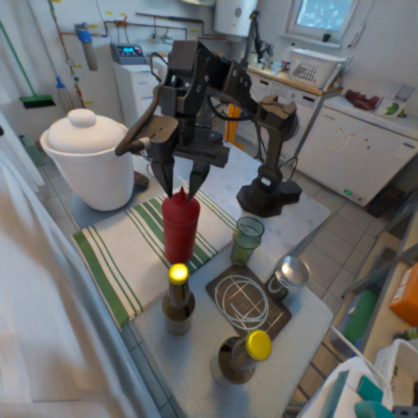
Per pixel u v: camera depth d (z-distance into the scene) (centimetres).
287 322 44.0
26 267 34.0
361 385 32.9
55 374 24.2
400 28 184.7
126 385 60.6
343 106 190.5
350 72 223.6
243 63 207.7
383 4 186.1
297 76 224.2
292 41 252.2
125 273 47.2
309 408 34.5
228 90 27.2
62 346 30.5
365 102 196.1
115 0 197.4
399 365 71.6
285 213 82.3
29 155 190.7
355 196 216.3
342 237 185.3
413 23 178.1
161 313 42.4
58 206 169.4
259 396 35.0
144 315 41.7
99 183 48.5
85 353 40.1
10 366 18.6
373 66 208.2
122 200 57.8
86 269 131.0
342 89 234.3
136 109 227.5
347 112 189.9
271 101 49.6
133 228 56.7
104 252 50.1
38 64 187.8
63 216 162.7
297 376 37.7
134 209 61.8
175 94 24.5
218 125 331.3
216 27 259.2
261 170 75.4
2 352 19.0
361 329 105.0
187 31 260.1
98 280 45.8
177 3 234.2
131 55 213.6
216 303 44.9
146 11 219.0
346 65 220.3
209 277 49.4
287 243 71.2
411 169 215.8
